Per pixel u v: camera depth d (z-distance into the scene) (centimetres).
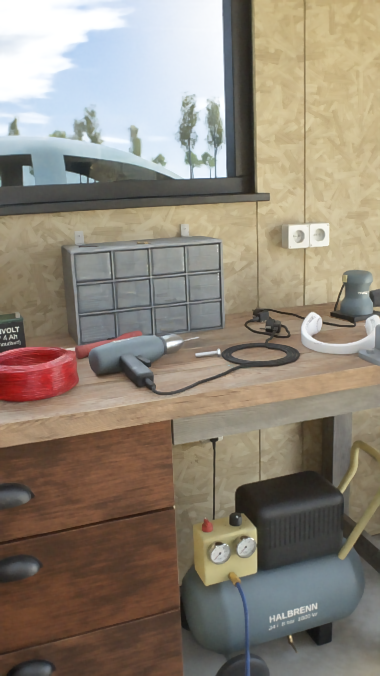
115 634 126.6
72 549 118.9
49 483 114.3
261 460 200.3
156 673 132.3
